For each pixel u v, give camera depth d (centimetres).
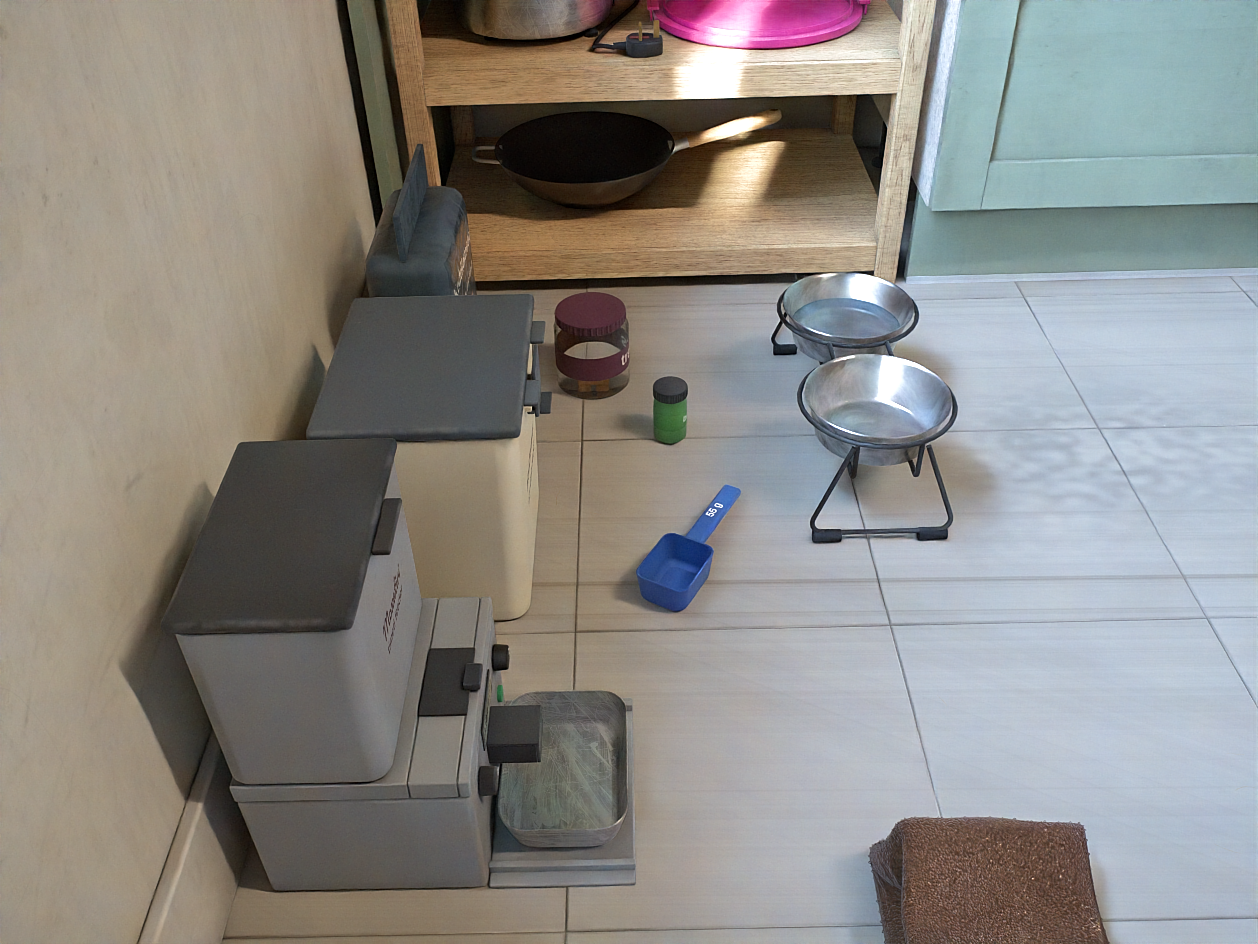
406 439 101.4
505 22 155.1
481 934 91.3
